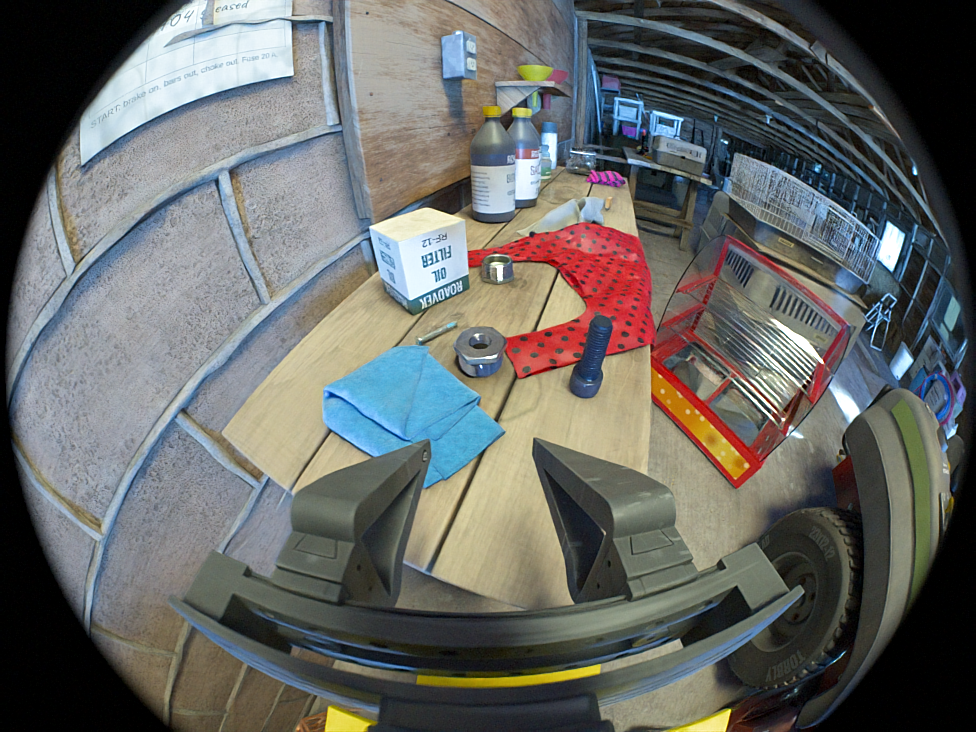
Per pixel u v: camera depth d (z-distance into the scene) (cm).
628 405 25.3
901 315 161.6
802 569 41.5
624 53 309.3
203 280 23.0
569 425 24.2
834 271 82.9
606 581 6.3
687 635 5.2
